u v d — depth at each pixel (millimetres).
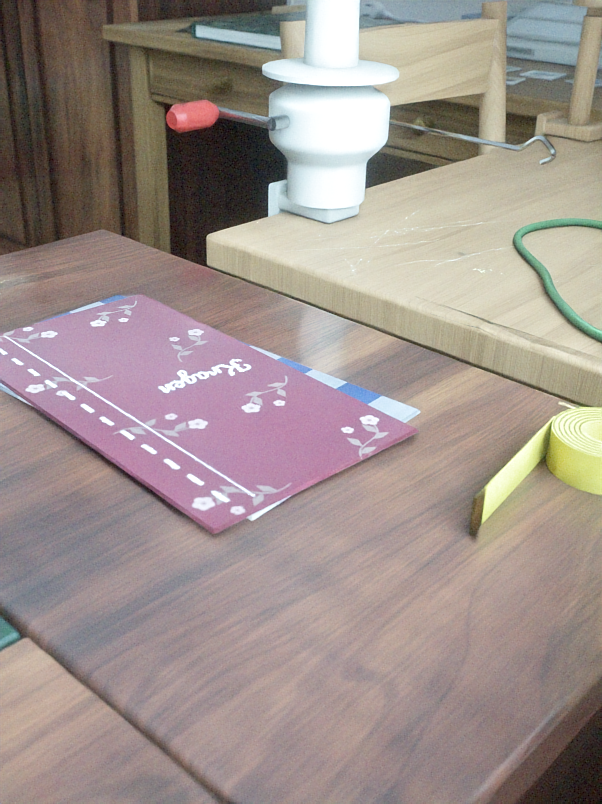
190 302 524
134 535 334
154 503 351
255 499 348
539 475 376
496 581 316
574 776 383
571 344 537
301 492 360
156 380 431
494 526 344
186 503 345
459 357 572
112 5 1875
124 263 576
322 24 659
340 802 238
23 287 537
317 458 375
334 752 251
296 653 284
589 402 521
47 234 2313
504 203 784
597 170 889
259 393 422
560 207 778
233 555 325
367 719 262
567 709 270
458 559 326
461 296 597
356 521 345
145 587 309
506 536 339
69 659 280
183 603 302
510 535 340
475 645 289
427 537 337
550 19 1531
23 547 326
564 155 938
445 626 296
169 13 1906
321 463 372
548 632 295
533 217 751
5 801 235
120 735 255
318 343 481
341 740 255
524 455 365
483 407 425
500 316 570
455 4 1873
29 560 320
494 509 353
